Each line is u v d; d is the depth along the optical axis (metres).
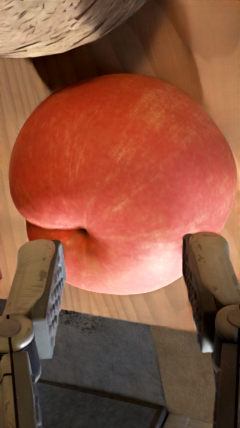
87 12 0.134
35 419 0.113
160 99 0.179
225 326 0.131
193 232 0.180
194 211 0.176
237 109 0.214
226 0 0.194
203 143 0.178
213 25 0.201
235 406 0.113
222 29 0.200
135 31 0.215
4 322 0.136
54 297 0.150
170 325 0.296
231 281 0.147
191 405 1.816
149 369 1.815
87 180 0.170
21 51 0.146
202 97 0.218
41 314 0.140
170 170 0.169
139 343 1.765
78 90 0.184
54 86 0.245
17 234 0.310
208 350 0.144
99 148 0.169
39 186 0.179
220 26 0.200
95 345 1.871
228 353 0.125
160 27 0.210
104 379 1.955
